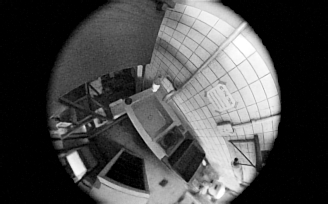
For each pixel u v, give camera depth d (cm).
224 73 19.3
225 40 10.9
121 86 87.4
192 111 46.1
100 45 12.1
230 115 23.9
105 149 76.0
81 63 11.2
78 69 11.6
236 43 9.6
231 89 19.6
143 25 14.6
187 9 11.4
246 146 17.6
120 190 19.0
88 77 17.5
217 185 31.1
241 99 17.1
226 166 33.4
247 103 15.2
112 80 88.7
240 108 18.5
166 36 28.8
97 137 77.5
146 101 70.3
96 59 15.0
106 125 83.7
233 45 10.8
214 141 38.8
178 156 38.9
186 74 35.4
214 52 16.3
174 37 26.2
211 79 25.5
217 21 8.9
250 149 15.2
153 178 82.9
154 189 70.6
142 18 11.7
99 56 15.0
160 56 42.6
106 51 15.6
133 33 15.9
